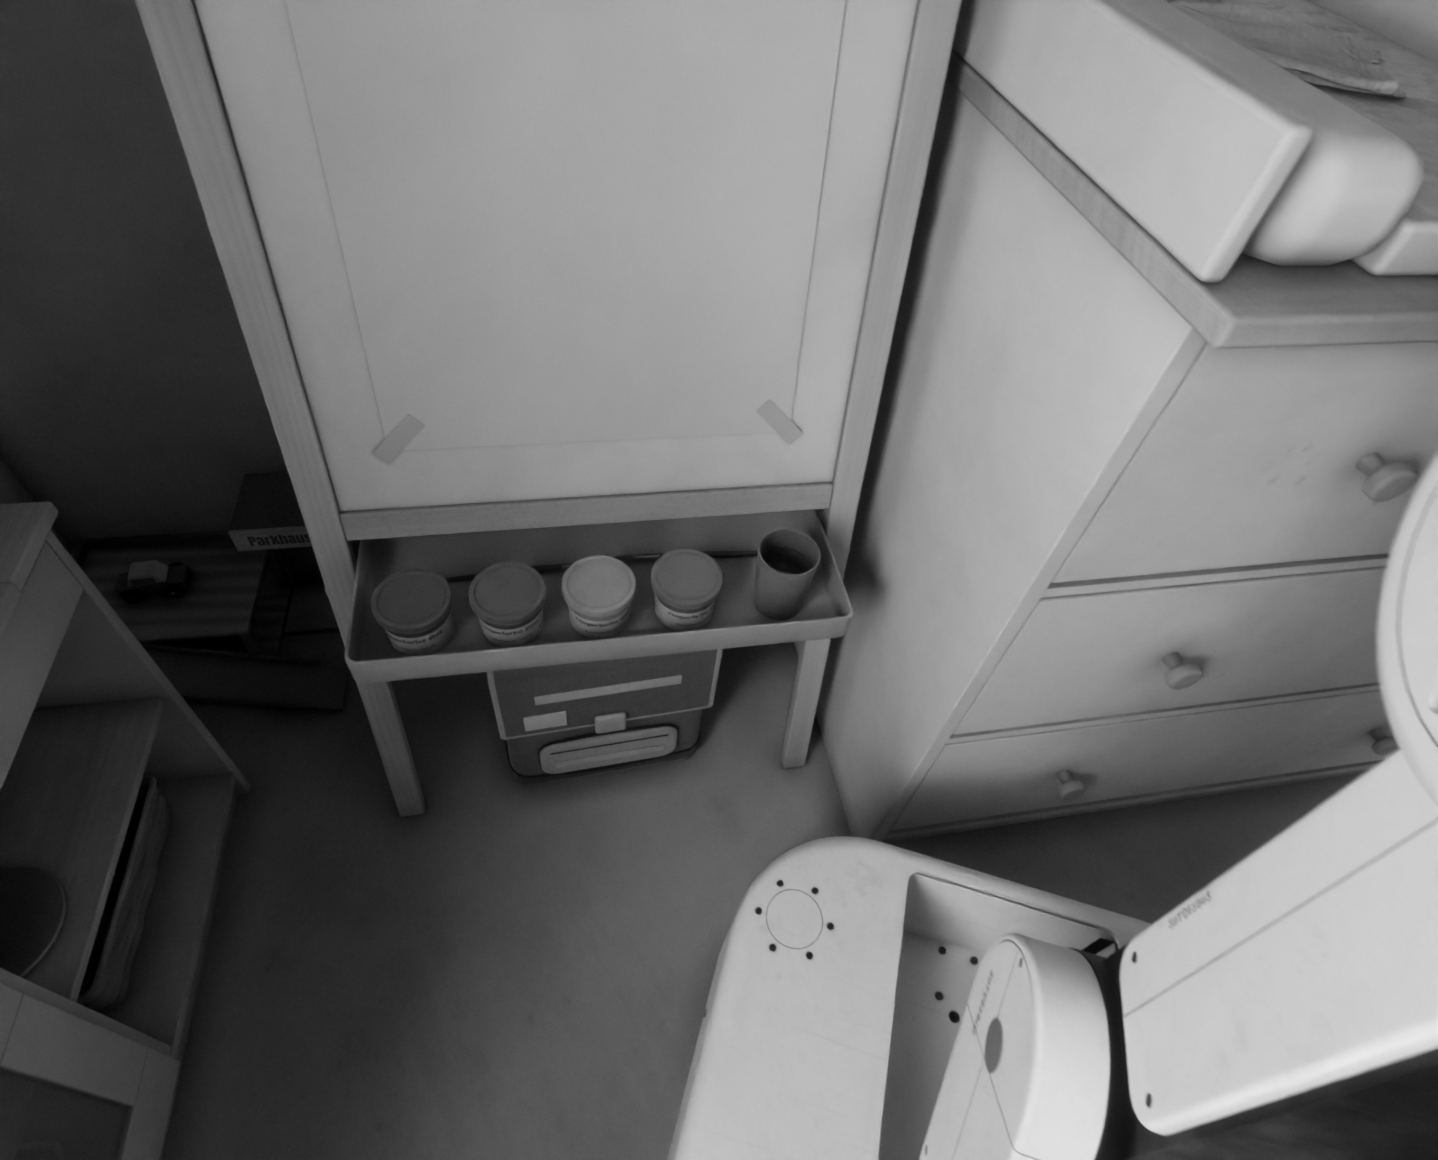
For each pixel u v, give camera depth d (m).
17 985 0.664
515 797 1.193
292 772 1.188
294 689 1.240
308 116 0.615
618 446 0.846
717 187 0.701
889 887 0.772
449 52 0.605
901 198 0.733
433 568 0.908
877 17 0.645
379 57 0.599
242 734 1.220
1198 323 0.475
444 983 1.023
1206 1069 0.346
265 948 1.032
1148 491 0.619
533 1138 0.927
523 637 0.838
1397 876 0.276
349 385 0.751
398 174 0.649
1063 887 1.175
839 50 0.654
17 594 0.684
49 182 0.938
